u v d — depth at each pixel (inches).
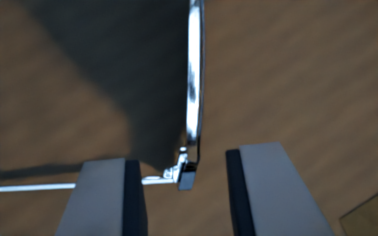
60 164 9.50
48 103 9.41
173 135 9.73
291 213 3.89
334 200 10.22
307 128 10.06
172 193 9.79
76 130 9.50
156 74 9.63
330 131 10.13
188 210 9.85
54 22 9.34
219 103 9.81
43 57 9.35
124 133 9.62
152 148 9.70
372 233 10.34
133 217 4.06
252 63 9.85
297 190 4.06
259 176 4.22
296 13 9.91
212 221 9.92
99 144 9.57
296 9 9.90
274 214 3.89
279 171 4.24
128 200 4.19
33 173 9.44
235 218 4.00
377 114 10.24
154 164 9.72
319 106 10.07
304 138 10.07
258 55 9.86
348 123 10.17
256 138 9.94
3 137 9.34
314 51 10.00
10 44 9.26
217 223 9.94
